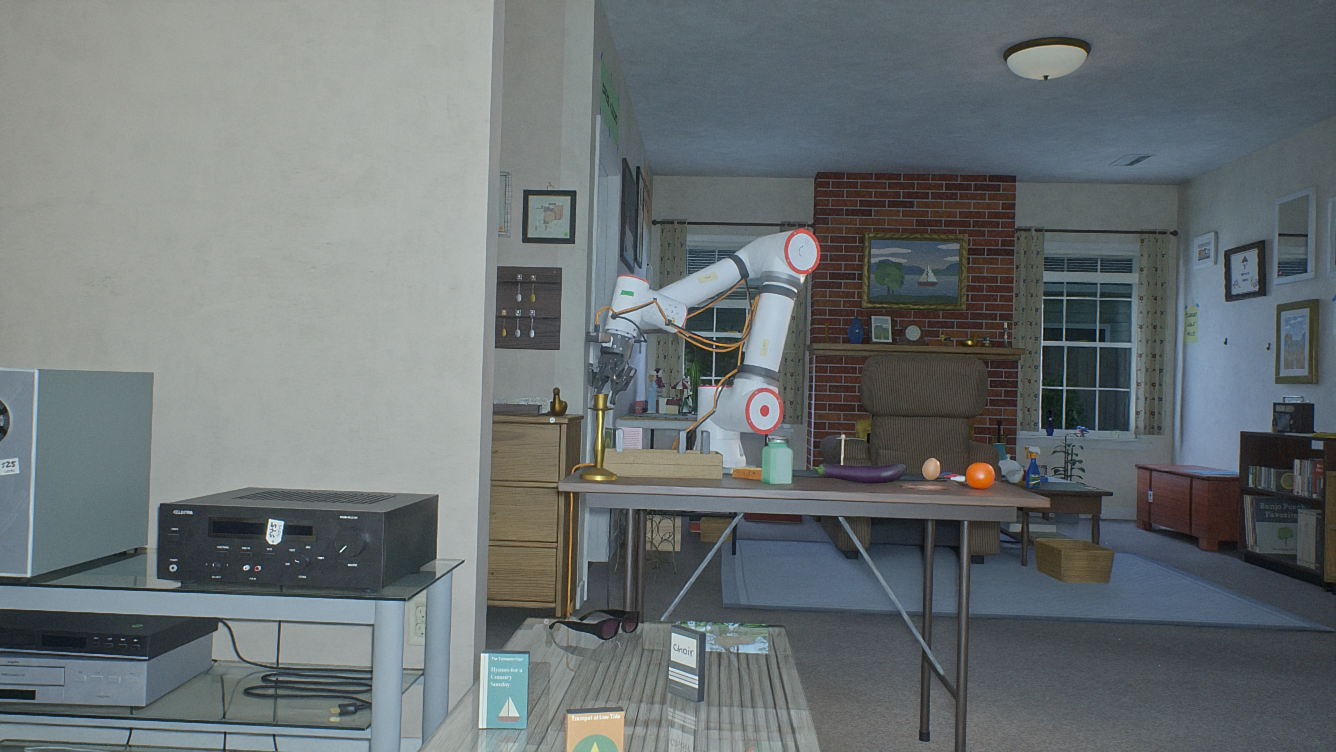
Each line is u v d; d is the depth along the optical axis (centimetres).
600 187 523.8
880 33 466.1
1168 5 423.5
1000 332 755.3
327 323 234.4
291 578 185.0
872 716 283.9
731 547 575.9
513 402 388.3
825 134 651.8
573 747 118.6
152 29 237.3
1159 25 446.3
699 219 791.5
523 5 413.5
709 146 693.1
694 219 791.7
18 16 239.0
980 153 691.0
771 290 256.3
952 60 500.8
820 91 558.8
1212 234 712.8
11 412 187.6
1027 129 625.7
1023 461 776.8
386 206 234.0
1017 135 640.7
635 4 439.2
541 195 410.5
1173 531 707.7
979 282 756.5
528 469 367.5
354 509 187.7
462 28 233.7
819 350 740.3
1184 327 756.2
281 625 233.9
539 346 410.1
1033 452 544.0
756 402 249.3
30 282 238.0
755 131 649.3
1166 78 519.2
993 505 219.5
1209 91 538.9
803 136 658.6
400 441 233.1
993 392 737.0
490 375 241.0
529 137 412.6
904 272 757.5
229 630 218.0
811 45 484.9
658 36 478.5
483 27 233.5
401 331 233.5
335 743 231.7
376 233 234.1
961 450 533.7
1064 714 290.6
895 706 293.6
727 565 516.9
